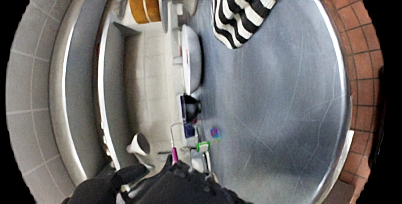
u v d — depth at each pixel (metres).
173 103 0.740
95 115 0.647
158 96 0.725
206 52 0.265
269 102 0.082
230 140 0.173
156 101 0.723
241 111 0.133
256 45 0.088
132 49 0.693
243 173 0.126
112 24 0.471
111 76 0.527
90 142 0.529
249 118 0.116
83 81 0.536
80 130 0.454
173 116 0.740
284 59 0.060
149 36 0.710
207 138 0.362
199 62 0.285
